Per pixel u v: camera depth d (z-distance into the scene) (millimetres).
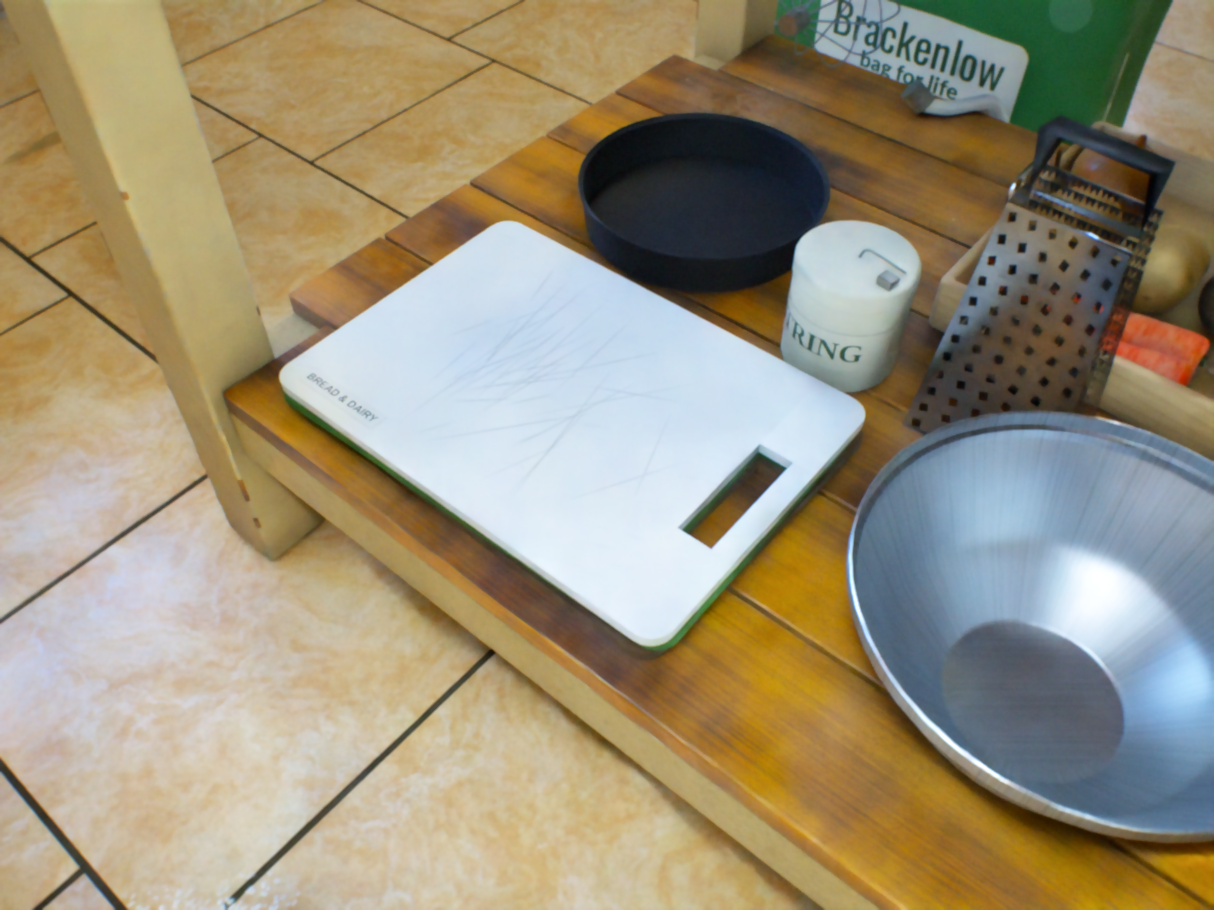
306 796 758
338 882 717
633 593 608
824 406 707
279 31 1525
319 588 878
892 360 747
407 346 747
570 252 818
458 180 1272
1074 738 568
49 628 852
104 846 734
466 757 778
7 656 835
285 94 1407
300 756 779
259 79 1434
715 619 624
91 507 936
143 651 838
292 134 1341
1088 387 638
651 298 782
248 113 1376
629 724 608
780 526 663
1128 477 585
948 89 1116
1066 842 534
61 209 1235
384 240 868
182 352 716
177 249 664
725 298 818
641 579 614
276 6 1578
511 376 727
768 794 552
